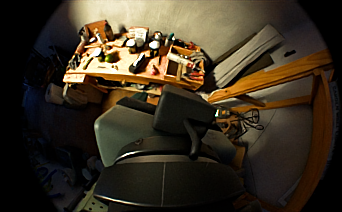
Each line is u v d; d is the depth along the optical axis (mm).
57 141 658
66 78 375
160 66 656
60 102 459
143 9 386
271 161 397
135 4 322
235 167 511
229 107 1026
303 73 78
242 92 336
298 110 267
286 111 371
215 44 746
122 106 54
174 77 603
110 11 305
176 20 523
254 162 549
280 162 317
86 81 498
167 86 57
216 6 334
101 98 1157
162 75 653
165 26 590
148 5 356
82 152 930
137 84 956
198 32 633
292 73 114
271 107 480
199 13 430
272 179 313
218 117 650
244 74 756
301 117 237
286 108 373
